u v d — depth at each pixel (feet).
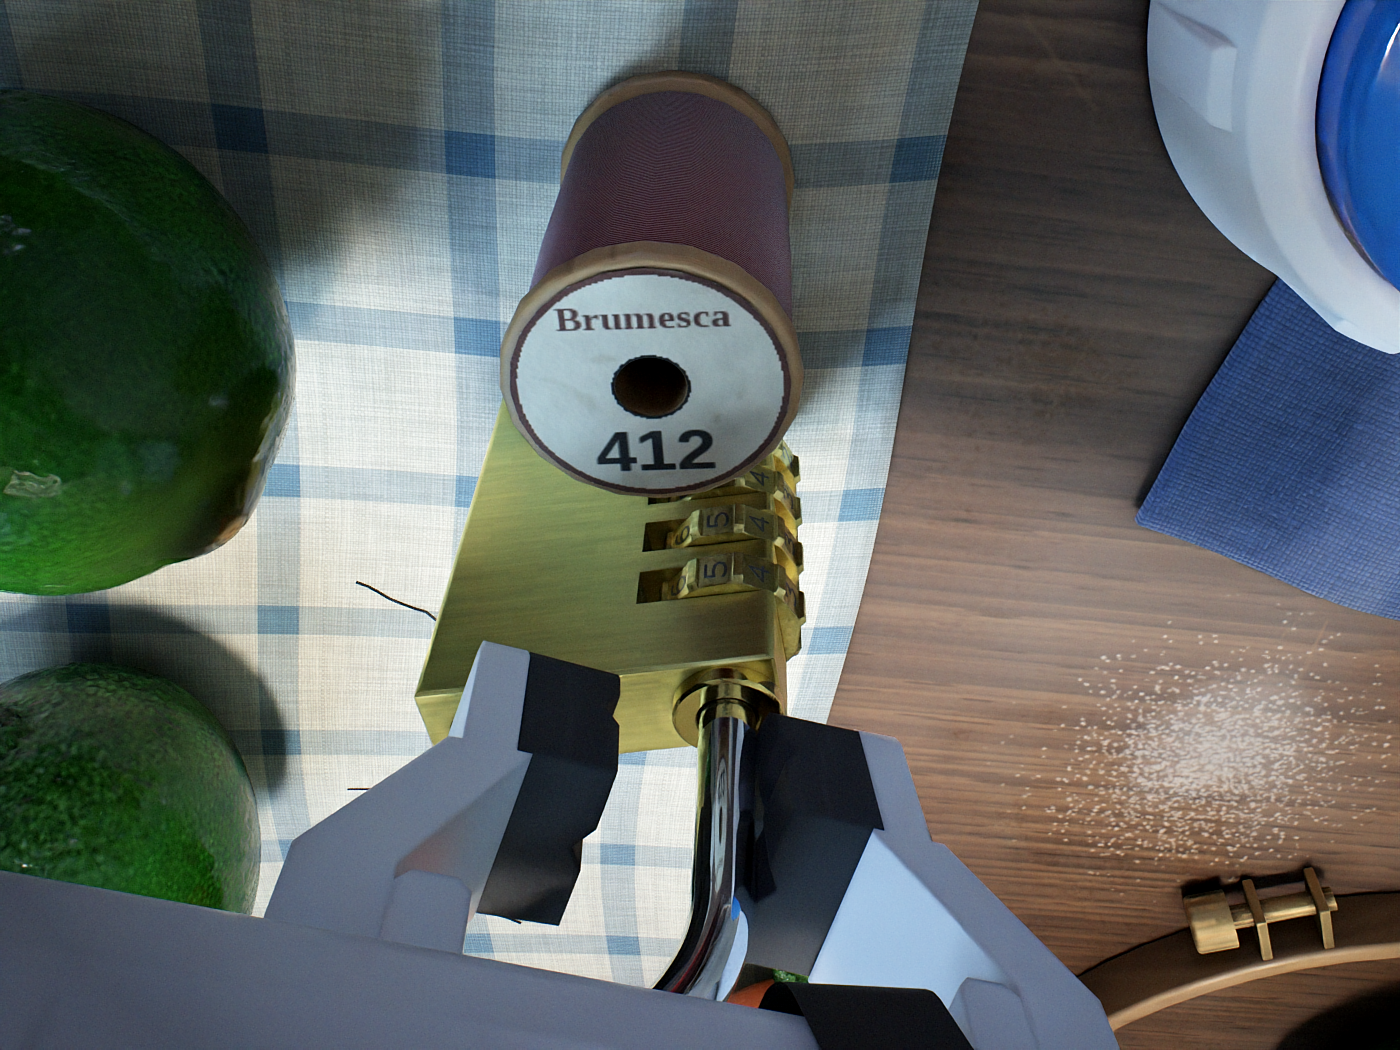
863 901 0.385
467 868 0.352
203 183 0.477
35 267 0.401
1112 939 0.834
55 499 0.402
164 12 0.502
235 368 0.441
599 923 0.808
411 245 0.557
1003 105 0.534
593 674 0.410
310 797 0.739
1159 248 0.571
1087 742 0.736
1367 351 0.596
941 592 0.673
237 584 0.655
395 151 0.535
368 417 0.604
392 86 0.520
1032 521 0.650
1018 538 0.656
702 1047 0.256
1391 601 0.671
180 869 0.592
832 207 0.552
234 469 0.446
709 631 0.453
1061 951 0.839
